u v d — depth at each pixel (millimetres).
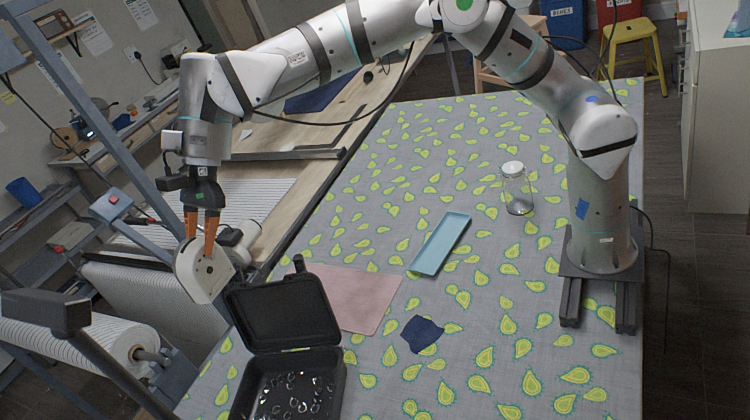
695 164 2183
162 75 4165
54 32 3309
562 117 973
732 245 2134
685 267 2124
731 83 1906
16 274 3177
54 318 455
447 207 1567
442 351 1146
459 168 1719
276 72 750
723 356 1781
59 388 1972
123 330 1377
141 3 3982
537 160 1609
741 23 1859
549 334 1090
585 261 1140
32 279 3049
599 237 1068
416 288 1331
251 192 2092
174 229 1345
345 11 764
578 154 927
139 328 1418
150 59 4063
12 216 3162
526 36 883
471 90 4143
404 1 761
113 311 3274
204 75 851
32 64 3291
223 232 1610
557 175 1515
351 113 2421
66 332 494
